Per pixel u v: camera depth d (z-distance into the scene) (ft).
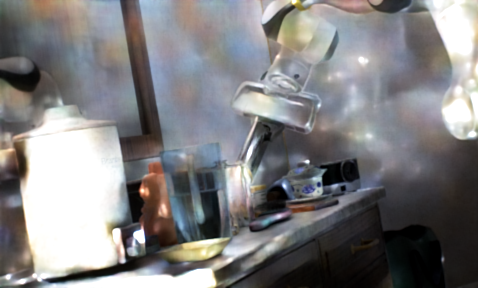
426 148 11.147
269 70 8.066
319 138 11.529
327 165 7.892
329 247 6.638
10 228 6.185
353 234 7.263
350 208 7.048
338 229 6.919
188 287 4.581
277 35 7.714
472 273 11.049
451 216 11.093
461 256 11.078
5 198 6.187
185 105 9.087
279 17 7.616
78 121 5.089
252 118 7.929
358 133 11.383
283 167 11.488
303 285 5.941
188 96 9.187
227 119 10.039
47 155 4.955
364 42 11.316
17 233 6.248
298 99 7.876
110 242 4.999
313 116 7.842
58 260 4.959
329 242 6.658
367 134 11.350
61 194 4.946
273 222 6.303
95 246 4.960
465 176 11.026
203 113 9.464
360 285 7.227
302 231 5.913
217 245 5.006
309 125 7.789
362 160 11.382
